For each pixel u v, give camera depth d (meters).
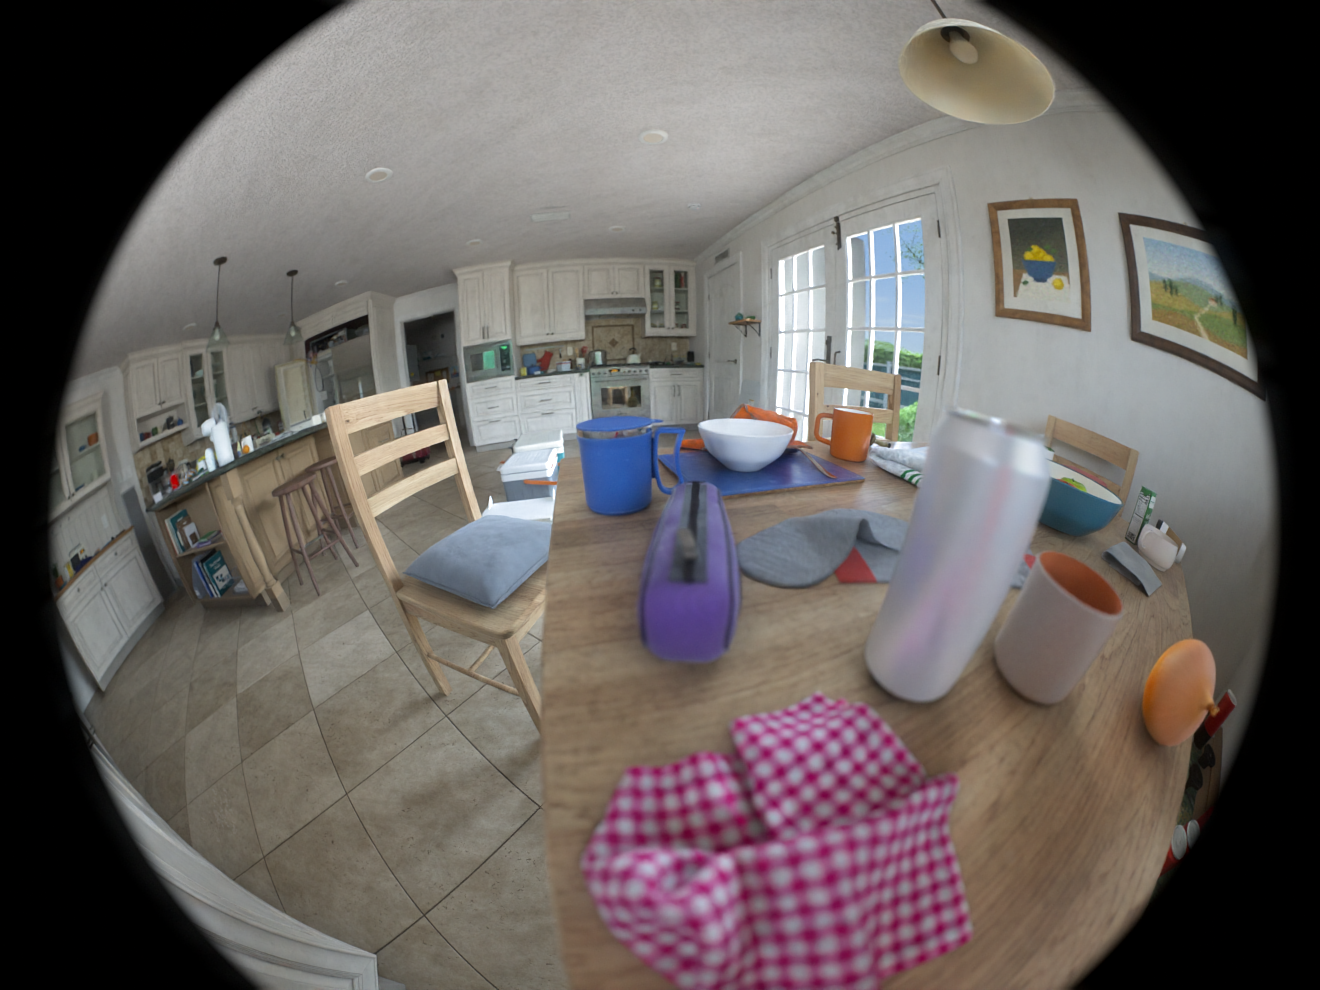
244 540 1.040
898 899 0.061
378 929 0.219
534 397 3.972
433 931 0.283
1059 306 0.529
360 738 0.712
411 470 3.616
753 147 1.210
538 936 0.349
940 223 0.878
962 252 0.852
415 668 1.031
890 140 0.783
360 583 1.487
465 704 0.927
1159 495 0.303
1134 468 0.372
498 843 0.547
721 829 0.103
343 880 0.291
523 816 0.628
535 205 1.893
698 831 0.105
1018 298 0.695
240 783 0.325
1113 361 0.389
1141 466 0.370
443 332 5.698
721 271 3.231
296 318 2.184
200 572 0.862
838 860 0.071
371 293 2.630
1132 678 0.085
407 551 1.819
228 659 0.742
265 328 1.870
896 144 0.785
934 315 1.162
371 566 1.650
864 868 0.069
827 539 0.317
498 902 0.406
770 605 0.247
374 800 0.547
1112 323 0.333
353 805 0.505
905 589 0.147
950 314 1.058
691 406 4.512
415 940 0.240
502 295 3.299
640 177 1.653
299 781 0.479
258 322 1.620
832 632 0.216
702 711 0.169
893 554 0.297
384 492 0.704
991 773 0.098
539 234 2.520
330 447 1.850
